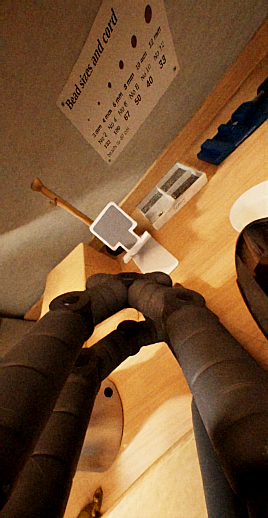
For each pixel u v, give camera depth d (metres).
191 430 0.103
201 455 0.058
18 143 0.302
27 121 0.291
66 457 0.057
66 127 0.312
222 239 0.246
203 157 0.324
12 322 0.508
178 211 0.327
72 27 0.260
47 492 0.051
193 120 0.356
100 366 0.085
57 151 0.327
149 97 0.332
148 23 0.284
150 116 0.352
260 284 0.121
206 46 0.328
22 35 0.250
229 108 0.351
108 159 0.366
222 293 0.217
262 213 0.223
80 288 0.247
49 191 0.285
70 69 0.278
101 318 0.075
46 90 0.280
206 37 0.322
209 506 0.051
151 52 0.301
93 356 0.086
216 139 0.320
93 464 0.213
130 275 0.095
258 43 0.329
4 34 0.246
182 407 0.198
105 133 0.337
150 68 0.311
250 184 0.254
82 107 0.304
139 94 0.324
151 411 0.218
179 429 0.193
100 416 0.224
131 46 0.288
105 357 0.088
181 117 0.375
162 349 0.239
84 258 0.282
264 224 0.096
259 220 0.099
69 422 0.062
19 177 0.330
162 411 0.210
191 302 0.067
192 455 0.099
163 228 0.335
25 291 0.499
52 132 0.309
